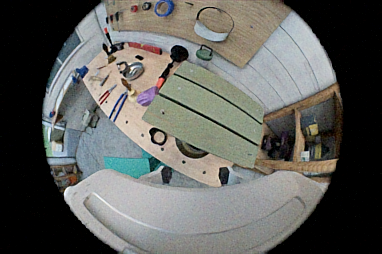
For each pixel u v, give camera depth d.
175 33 0.335
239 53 0.299
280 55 0.178
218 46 0.324
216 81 0.253
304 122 0.207
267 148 0.488
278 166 0.250
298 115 0.247
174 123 0.200
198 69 0.252
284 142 0.349
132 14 0.185
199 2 0.126
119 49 0.452
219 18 0.182
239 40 0.240
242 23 0.159
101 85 0.357
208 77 0.251
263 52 0.230
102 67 0.399
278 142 0.413
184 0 0.124
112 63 0.425
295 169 0.152
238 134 0.233
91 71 0.365
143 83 0.436
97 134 0.981
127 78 0.396
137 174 0.361
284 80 0.254
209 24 0.229
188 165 0.385
